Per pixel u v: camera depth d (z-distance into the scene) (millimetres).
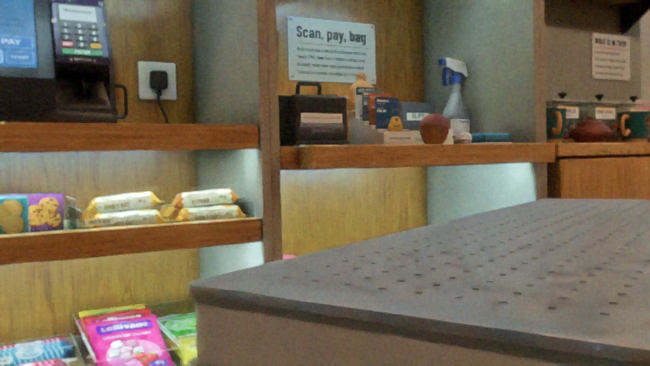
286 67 1487
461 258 466
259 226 1034
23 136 858
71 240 890
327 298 339
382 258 475
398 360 305
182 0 1361
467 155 1178
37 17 977
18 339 1210
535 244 529
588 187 1405
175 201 1034
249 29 1056
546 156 1284
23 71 915
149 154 1330
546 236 581
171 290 1357
